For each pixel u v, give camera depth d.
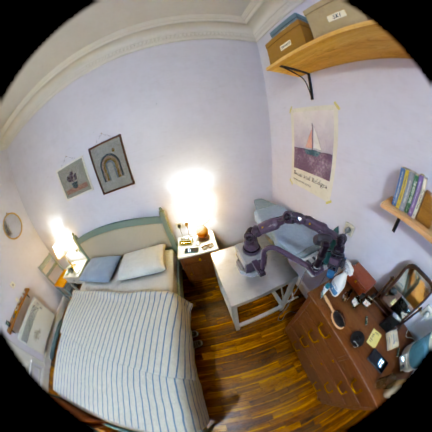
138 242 1.570
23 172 0.670
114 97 0.845
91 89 0.697
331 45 0.212
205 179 1.494
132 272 1.238
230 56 0.882
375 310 0.385
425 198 0.166
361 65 0.227
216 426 0.310
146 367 0.526
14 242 0.583
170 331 0.791
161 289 1.174
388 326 0.247
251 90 1.116
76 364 0.349
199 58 0.851
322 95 0.598
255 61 0.939
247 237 0.922
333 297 0.571
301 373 0.653
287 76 0.779
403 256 0.332
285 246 0.979
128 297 1.020
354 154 0.573
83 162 1.026
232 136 1.333
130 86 0.842
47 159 0.818
